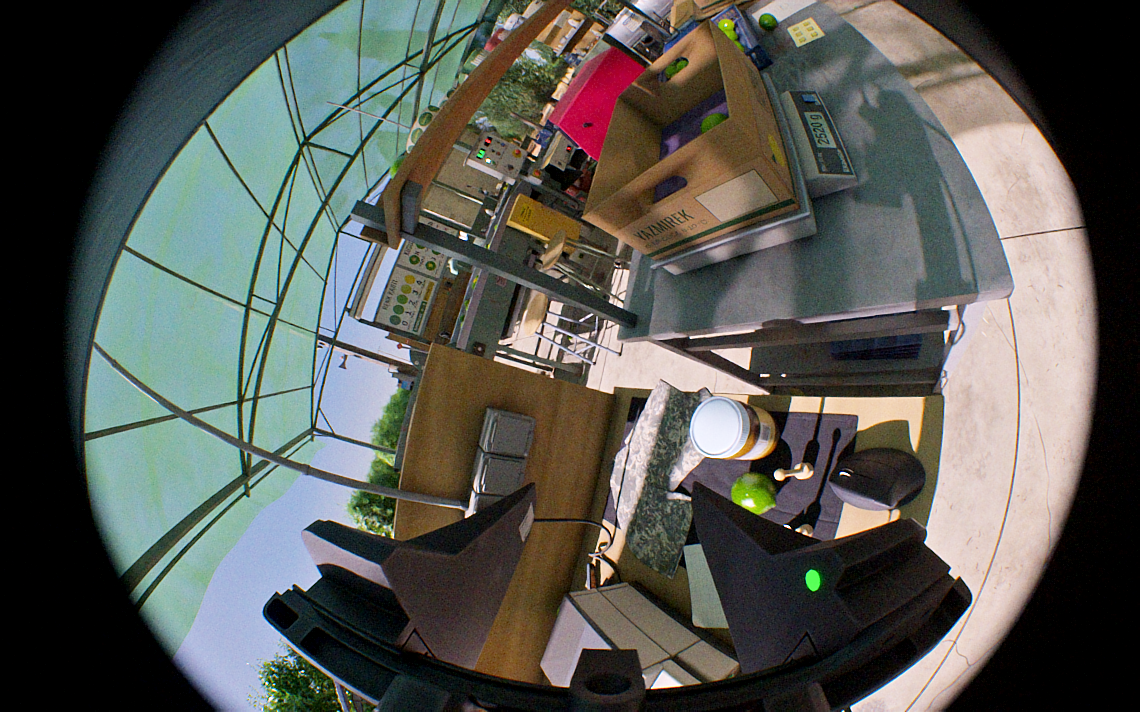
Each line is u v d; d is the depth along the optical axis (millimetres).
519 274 544
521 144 6062
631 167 554
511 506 90
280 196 2059
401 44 2380
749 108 274
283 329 2942
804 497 289
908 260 224
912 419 201
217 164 900
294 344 3358
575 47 3644
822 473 281
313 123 2116
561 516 595
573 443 626
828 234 336
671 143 593
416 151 328
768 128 300
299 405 3645
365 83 2457
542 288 571
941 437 161
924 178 192
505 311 2127
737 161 284
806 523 271
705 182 334
